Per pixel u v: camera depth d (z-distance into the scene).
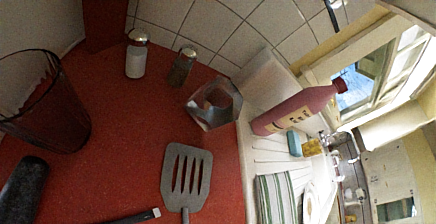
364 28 0.153
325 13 0.153
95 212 0.063
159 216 0.107
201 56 0.269
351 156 1.624
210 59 0.280
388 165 0.893
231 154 0.229
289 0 0.145
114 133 0.113
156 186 0.125
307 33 0.208
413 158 0.578
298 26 0.196
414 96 0.360
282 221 0.233
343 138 1.384
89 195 0.066
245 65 0.301
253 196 0.226
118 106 0.126
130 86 0.147
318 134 0.751
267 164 0.299
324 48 0.245
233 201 0.187
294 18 0.180
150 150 0.140
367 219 0.985
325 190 0.778
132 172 0.113
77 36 0.075
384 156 0.979
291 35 0.220
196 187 0.154
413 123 0.409
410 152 0.634
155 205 0.113
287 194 0.284
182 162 0.155
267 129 0.282
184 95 0.213
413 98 0.379
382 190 0.865
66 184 0.051
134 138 0.130
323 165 0.880
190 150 0.169
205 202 0.157
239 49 0.260
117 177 0.098
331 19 0.160
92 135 0.091
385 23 0.104
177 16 0.167
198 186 0.162
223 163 0.209
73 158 0.066
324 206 0.510
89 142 0.086
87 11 0.052
